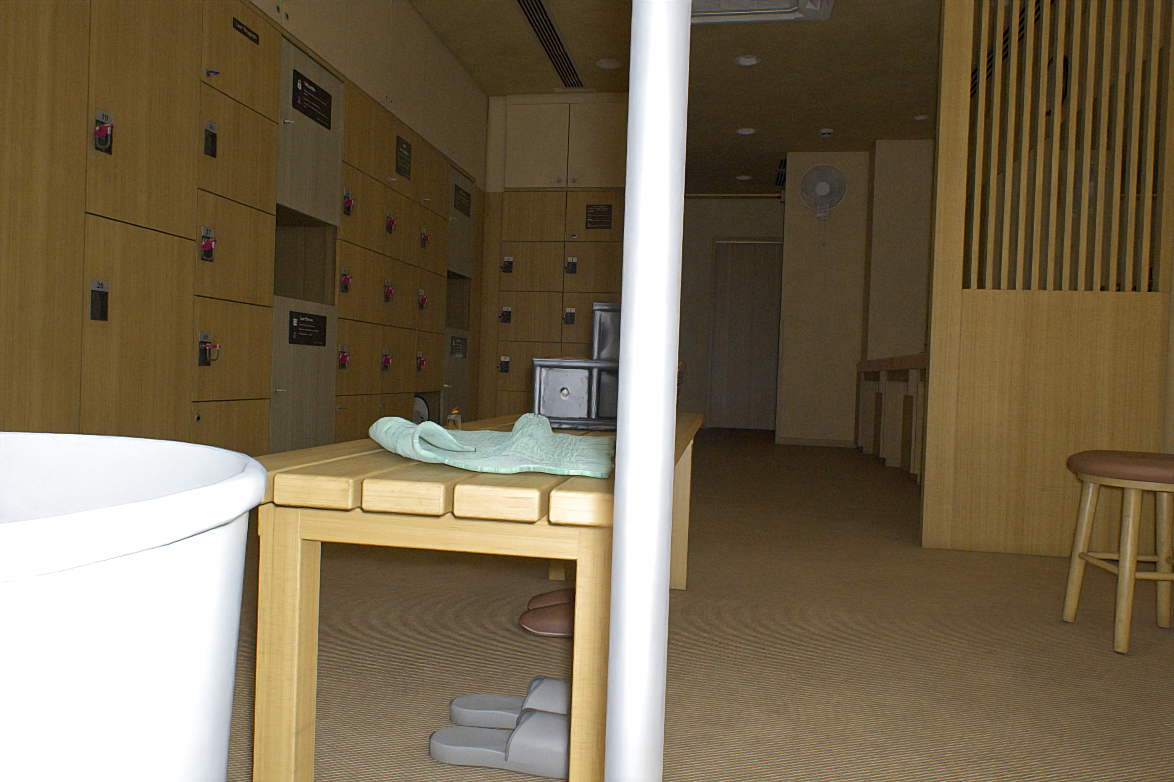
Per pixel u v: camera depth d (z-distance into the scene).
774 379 8.475
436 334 4.702
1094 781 1.091
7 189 1.898
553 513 0.634
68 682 0.169
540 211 5.475
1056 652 1.624
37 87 1.969
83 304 2.135
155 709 0.195
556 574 2.047
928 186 6.192
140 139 2.315
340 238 3.512
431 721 1.203
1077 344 2.548
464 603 1.817
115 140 2.222
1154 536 2.516
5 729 0.158
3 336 1.903
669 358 0.328
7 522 0.335
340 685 1.326
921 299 6.208
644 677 0.328
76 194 2.097
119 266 2.254
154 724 0.195
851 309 6.603
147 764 0.193
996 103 2.583
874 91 5.217
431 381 4.651
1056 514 2.563
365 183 3.729
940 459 2.615
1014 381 2.580
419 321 4.438
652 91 0.324
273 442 3.053
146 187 2.345
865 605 1.918
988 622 1.815
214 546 0.216
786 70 4.917
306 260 3.524
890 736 1.208
